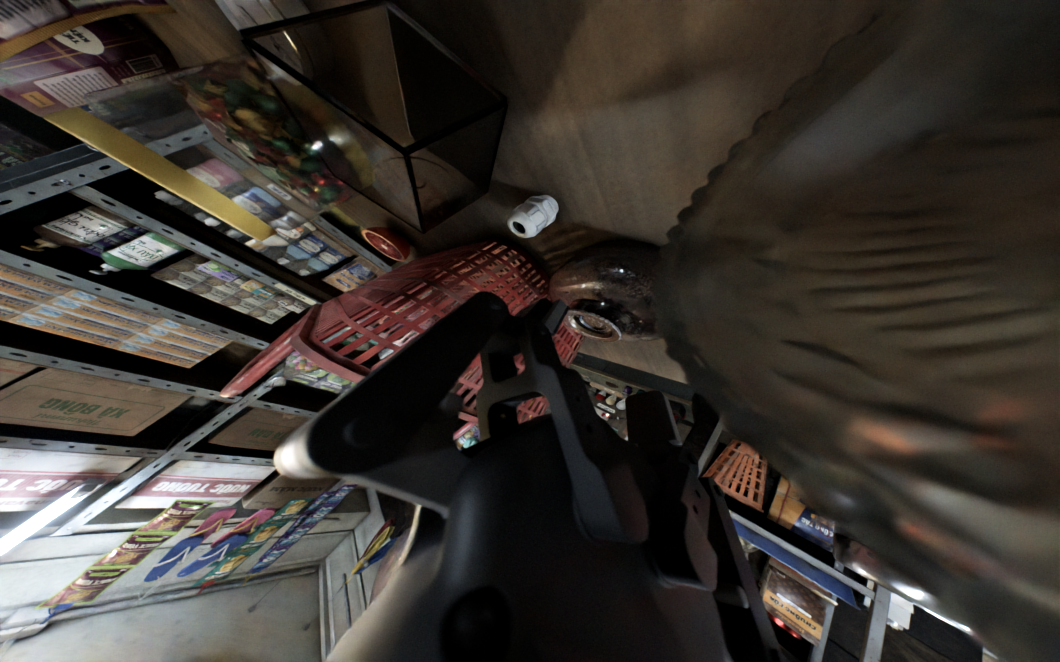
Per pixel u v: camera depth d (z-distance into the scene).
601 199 0.151
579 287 0.174
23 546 0.856
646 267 0.149
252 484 1.153
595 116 0.113
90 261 0.896
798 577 0.658
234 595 1.146
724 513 0.089
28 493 0.783
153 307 0.810
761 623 0.063
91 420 0.810
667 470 0.083
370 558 1.273
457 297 0.200
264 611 1.149
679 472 0.079
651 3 0.078
